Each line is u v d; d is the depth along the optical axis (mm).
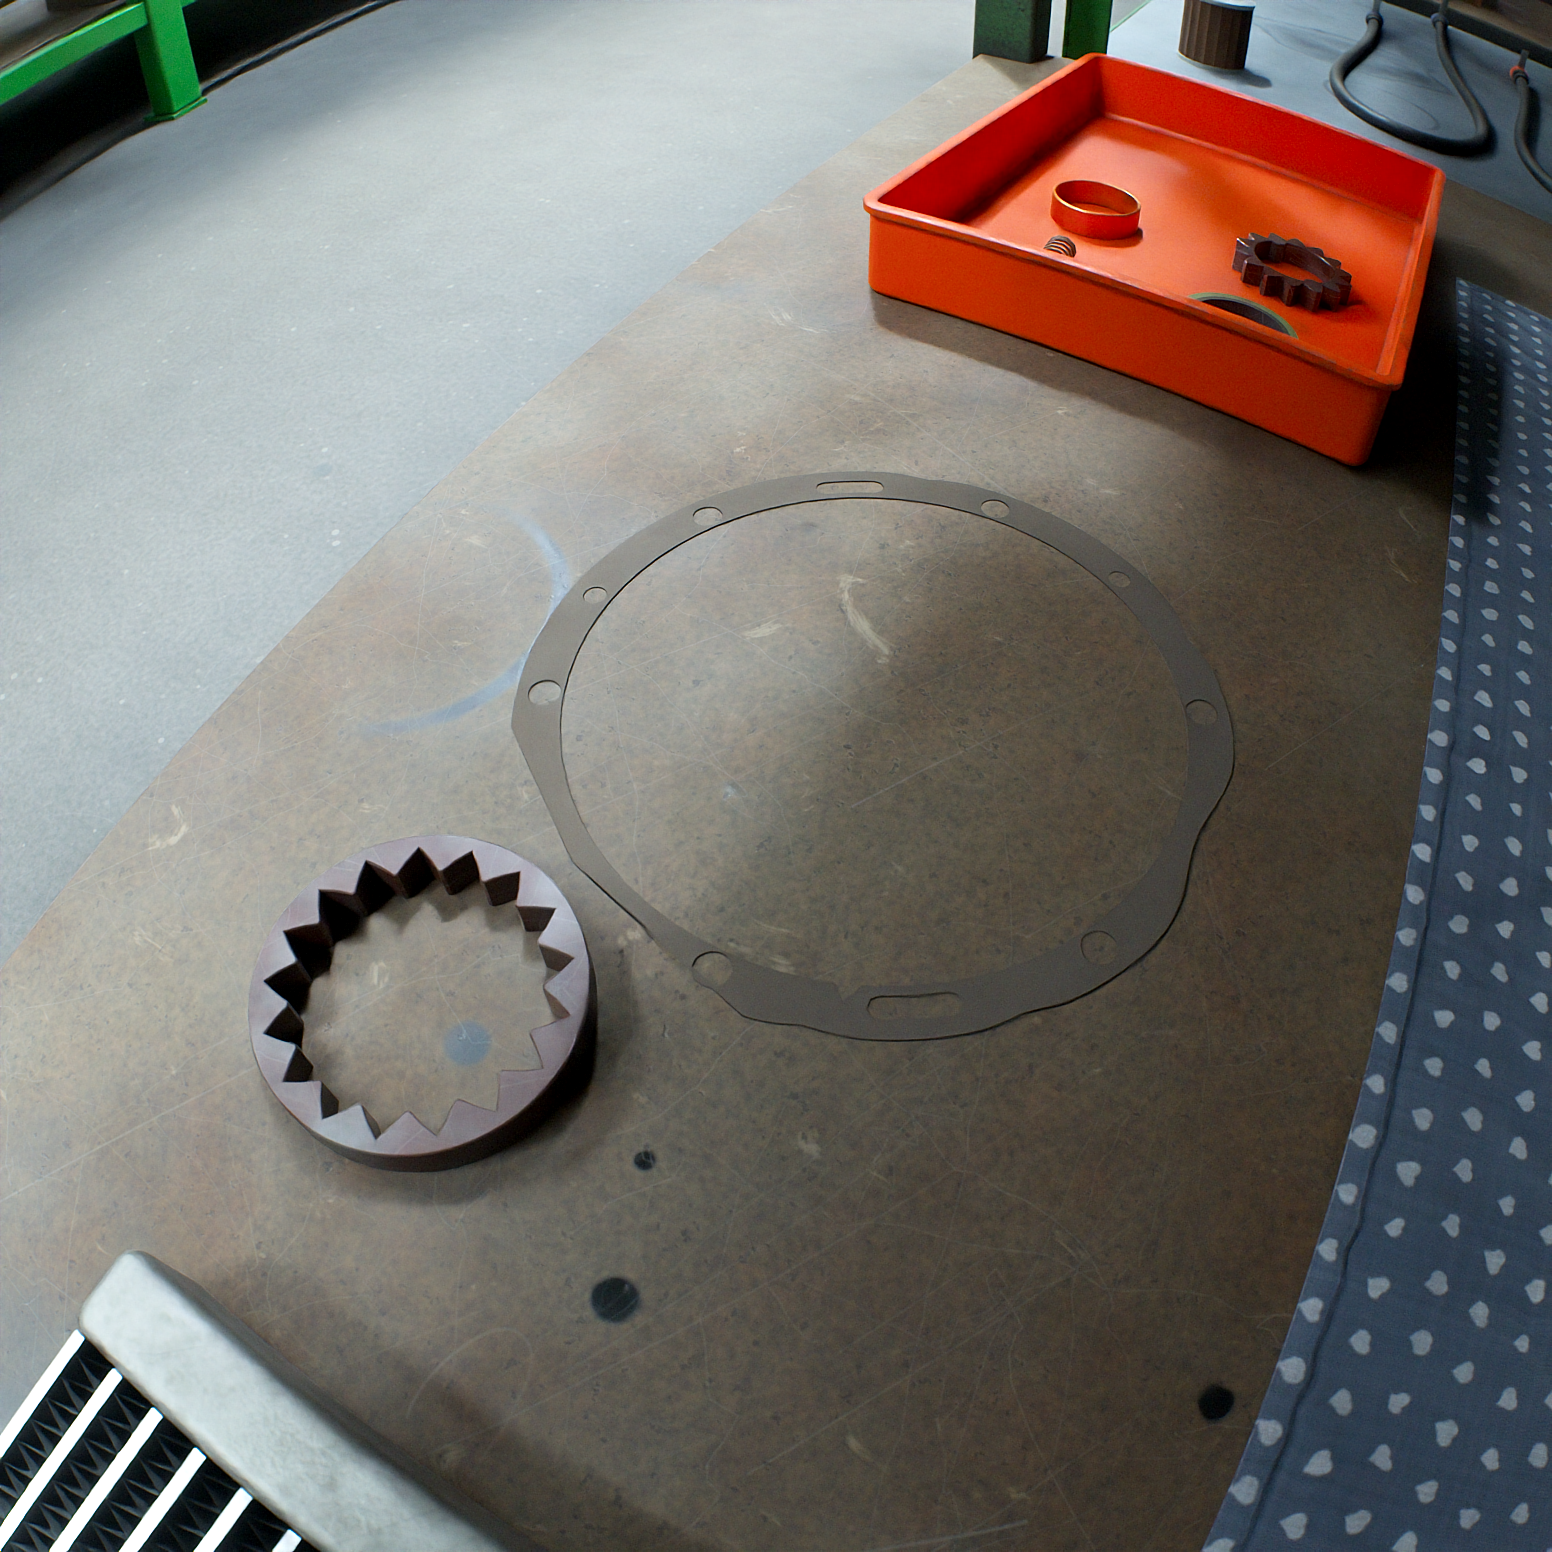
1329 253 506
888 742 322
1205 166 567
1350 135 529
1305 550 370
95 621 681
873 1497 206
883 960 282
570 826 306
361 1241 240
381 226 1003
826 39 1329
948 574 361
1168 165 563
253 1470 177
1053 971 278
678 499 385
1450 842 295
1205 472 394
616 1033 272
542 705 331
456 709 332
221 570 702
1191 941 282
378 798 314
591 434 409
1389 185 537
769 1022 272
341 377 833
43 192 1237
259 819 310
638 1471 210
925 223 423
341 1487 177
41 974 279
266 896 295
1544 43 1038
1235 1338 221
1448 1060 255
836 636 346
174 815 311
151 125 1347
